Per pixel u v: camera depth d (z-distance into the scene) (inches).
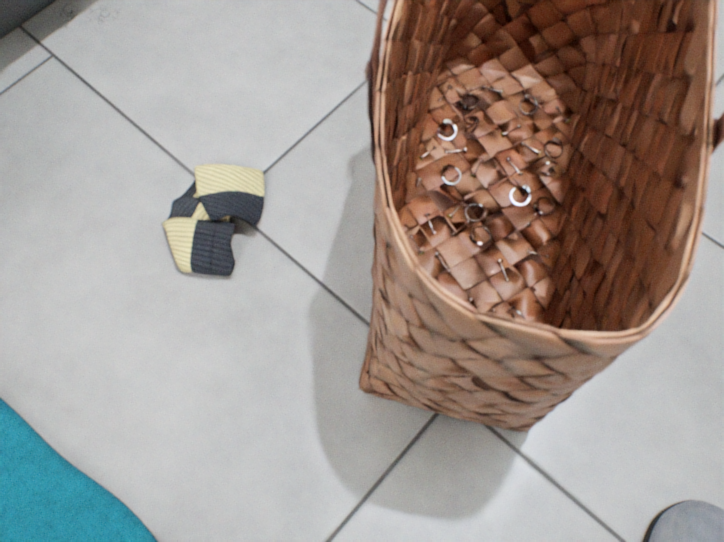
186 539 22.29
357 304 25.65
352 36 31.12
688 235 13.45
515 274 25.80
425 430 23.67
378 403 24.08
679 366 24.51
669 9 19.55
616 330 16.69
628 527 22.29
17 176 28.19
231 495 22.85
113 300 25.84
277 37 31.15
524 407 18.00
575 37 27.76
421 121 27.80
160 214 27.37
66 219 27.32
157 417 23.97
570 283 23.41
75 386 24.46
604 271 20.09
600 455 23.25
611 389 24.19
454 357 15.43
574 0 26.37
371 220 27.14
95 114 29.46
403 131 24.02
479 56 29.54
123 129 29.12
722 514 20.86
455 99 29.30
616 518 22.41
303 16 31.66
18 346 25.12
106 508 22.31
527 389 16.28
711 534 20.45
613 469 23.05
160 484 23.02
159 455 23.42
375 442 23.52
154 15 31.79
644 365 24.55
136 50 30.93
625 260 17.99
